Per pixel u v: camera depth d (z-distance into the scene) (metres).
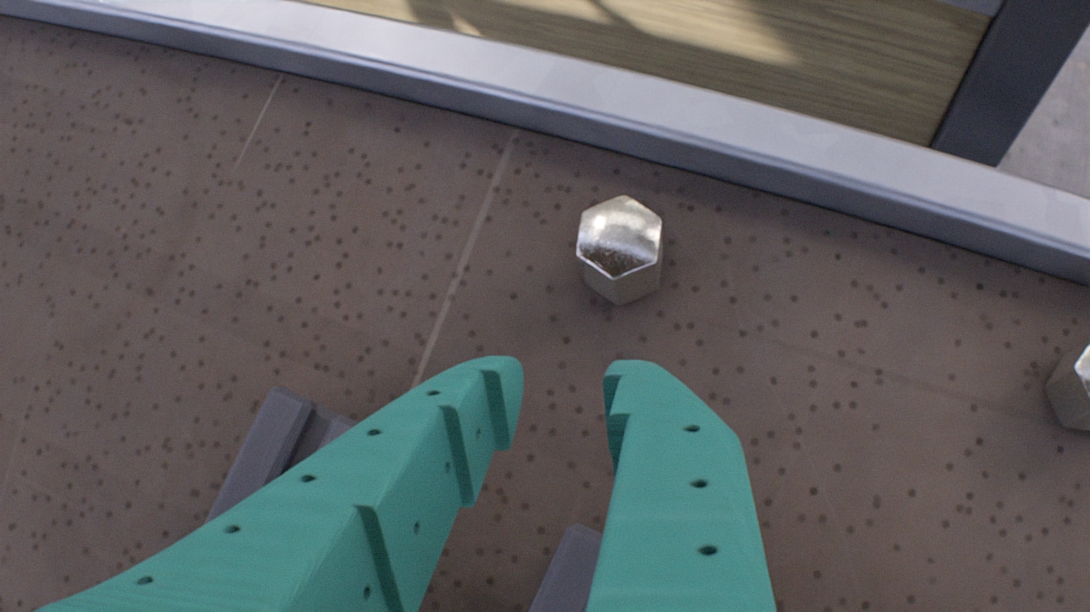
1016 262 0.156
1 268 0.181
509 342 0.163
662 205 0.167
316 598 0.077
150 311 0.173
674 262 0.163
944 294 0.156
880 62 0.727
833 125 0.157
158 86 0.190
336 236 0.173
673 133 0.160
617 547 0.076
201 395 0.167
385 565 0.088
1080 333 0.151
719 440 0.091
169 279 0.175
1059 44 0.597
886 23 0.678
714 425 0.094
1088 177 0.882
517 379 0.119
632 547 0.076
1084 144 0.894
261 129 0.183
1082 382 0.134
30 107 0.193
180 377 0.168
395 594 0.090
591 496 0.153
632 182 0.169
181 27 0.182
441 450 0.102
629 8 0.782
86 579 0.158
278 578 0.075
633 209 0.151
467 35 0.171
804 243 0.162
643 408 0.098
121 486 0.163
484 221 0.170
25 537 0.162
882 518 0.146
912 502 0.146
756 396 0.155
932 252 0.159
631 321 0.161
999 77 0.660
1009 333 0.153
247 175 0.180
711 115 0.160
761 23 0.737
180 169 0.182
